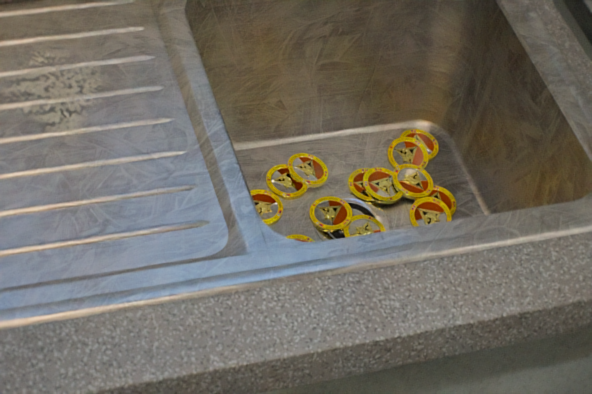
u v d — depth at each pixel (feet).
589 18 5.668
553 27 5.363
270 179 5.536
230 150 4.641
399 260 4.400
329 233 5.395
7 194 4.402
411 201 5.576
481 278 4.405
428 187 5.602
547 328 4.414
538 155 5.201
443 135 5.866
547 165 5.144
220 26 5.343
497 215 4.597
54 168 4.497
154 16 5.108
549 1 5.477
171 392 4.014
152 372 3.983
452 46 5.704
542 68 5.165
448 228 4.526
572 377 4.837
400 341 4.215
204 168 4.599
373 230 5.419
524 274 4.441
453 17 5.649
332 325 4.193
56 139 4.601
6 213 4.337
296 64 5.551
